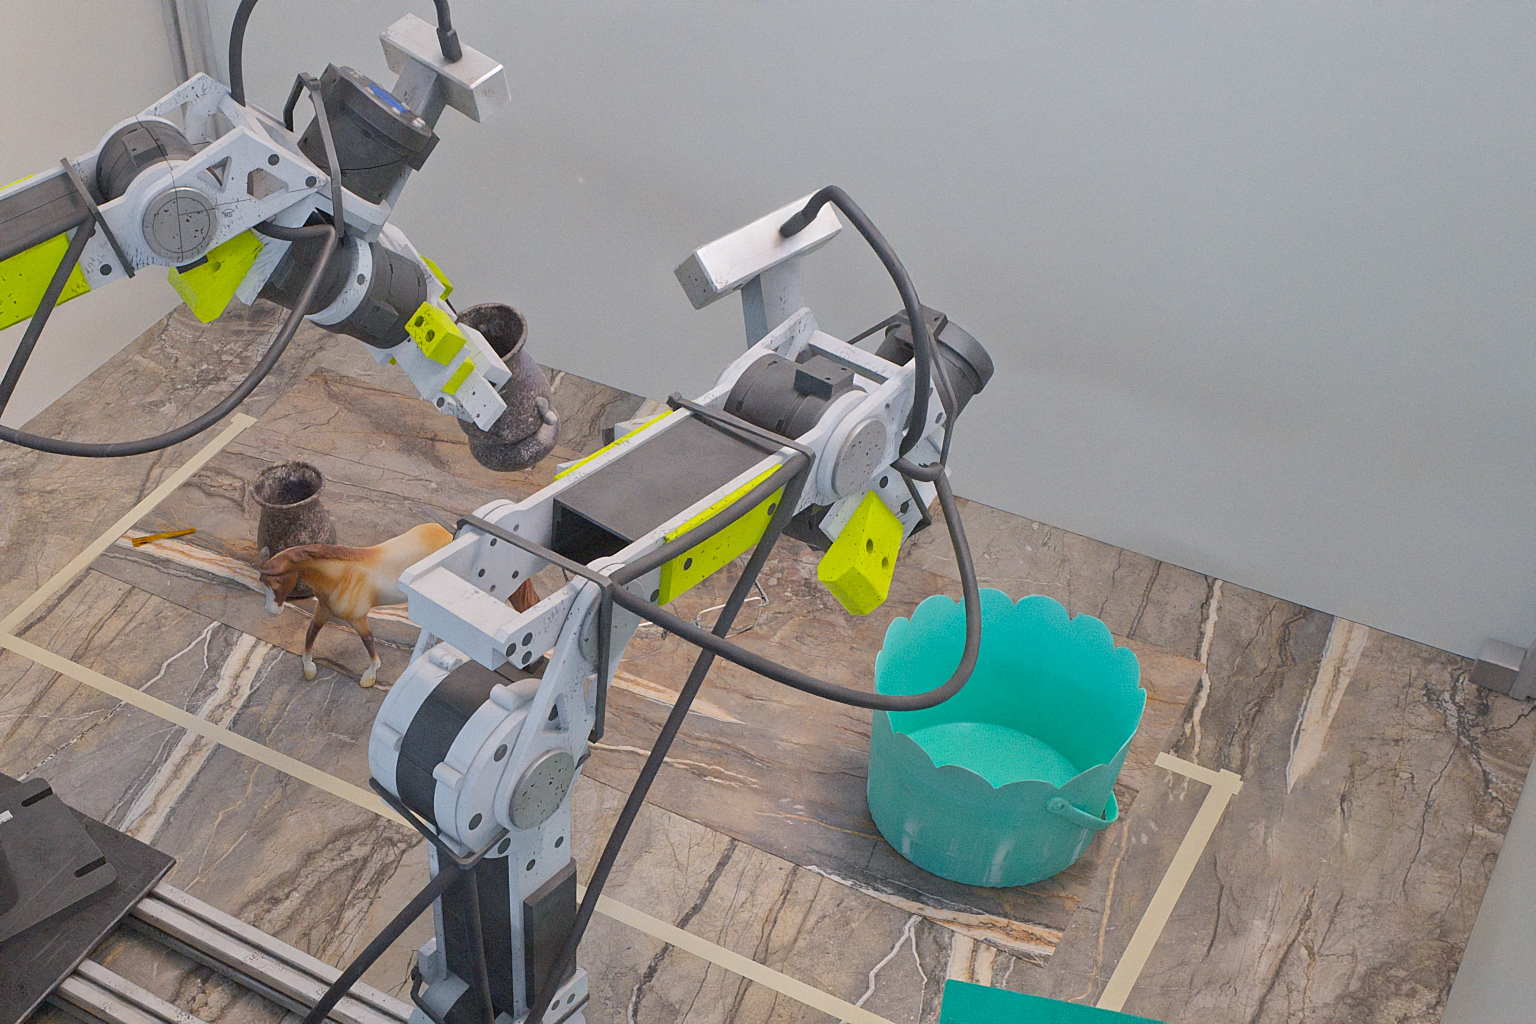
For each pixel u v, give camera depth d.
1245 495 1.436
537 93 1.564
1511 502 1.321
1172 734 1.383
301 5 1.645
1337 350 1.319
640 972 1.260
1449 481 1.336
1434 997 1.207
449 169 1.673
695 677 0.877
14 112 1.594
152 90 1.730
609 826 1.353
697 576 0.839
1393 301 1.275
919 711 1.384
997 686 1.374
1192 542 1.491
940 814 1.249
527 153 1.611
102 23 1.644
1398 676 1.411
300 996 1.230
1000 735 1.390
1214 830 1.316
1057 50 1.292
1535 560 1.339
